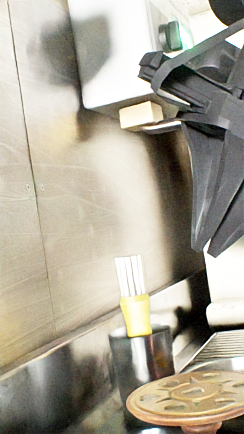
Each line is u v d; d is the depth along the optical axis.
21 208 0.581
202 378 0.439
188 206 1.181
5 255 0.542
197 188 0.339
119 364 0.584
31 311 0.570
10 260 0.549
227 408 0.367
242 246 1.021
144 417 0.377
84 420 0.589
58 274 0.632
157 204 0.992
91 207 0.738
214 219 0.325
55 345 0.570
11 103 0.593
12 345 0.531
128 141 0.903
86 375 0.613
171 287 0.929
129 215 0.860
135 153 0.925
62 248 0.649
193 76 0.313
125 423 0.595
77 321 0.657
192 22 1.043
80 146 0.734
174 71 0.302
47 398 0.534
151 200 0.965
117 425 0.593
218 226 0.349
